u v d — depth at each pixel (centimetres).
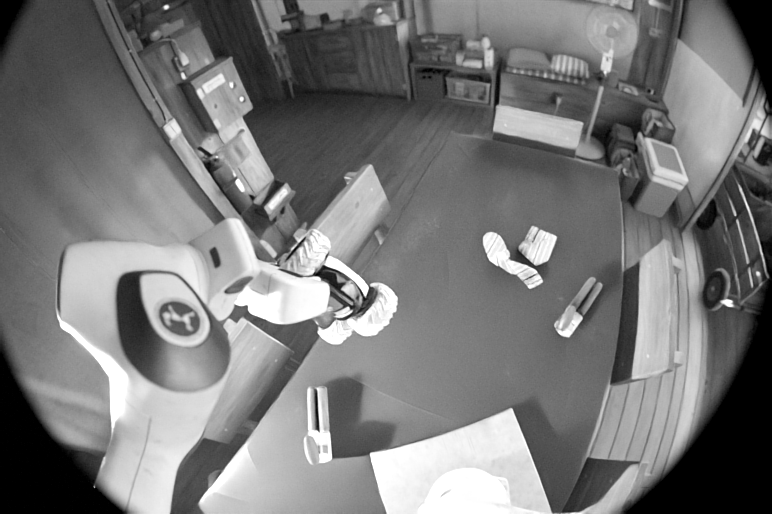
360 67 301.0
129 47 69.0
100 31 58.1
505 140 116.5
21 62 35.3
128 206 88.5
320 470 43.7
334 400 55.9
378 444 47.2
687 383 66.7
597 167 88.9
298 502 37.7
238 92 116.2
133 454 10.6
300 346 140.0
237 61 352.1
